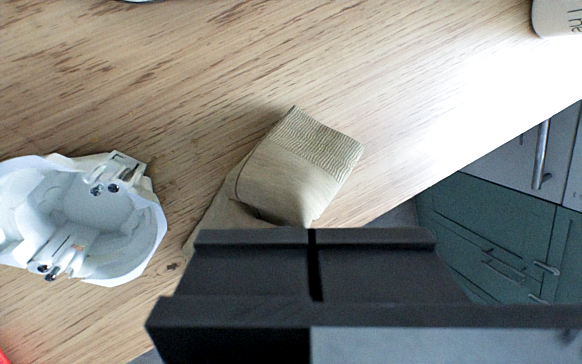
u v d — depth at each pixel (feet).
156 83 0.569
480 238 3.763
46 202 0.541
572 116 2.100
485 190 3.262
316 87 0.691
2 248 0.463
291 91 0.673
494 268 3.627
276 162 0.534
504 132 1.006
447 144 0.930
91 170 0.457
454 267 4.798
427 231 0.177
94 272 0.531
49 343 0.717
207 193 0.703
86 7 0.487
